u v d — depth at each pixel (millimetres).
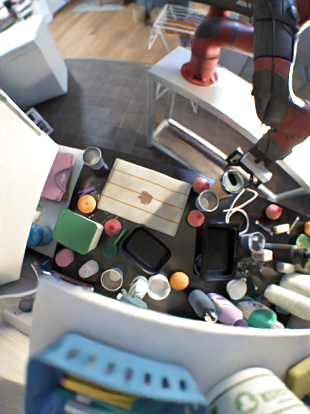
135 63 1837
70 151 785
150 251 679
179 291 661
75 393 138
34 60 1131
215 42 471
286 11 129
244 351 156
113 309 164
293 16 128
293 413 60
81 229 562
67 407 112
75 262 673
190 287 663
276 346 155
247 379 131
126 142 1690
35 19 961
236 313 475
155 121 1722
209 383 151
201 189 659
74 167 775
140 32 1946
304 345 153
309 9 147
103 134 1702
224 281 665
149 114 1157
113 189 703
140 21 1966
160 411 140
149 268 661
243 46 438
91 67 1836
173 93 1190
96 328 161
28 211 488
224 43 456
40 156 471
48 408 109
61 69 1619
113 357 136
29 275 582
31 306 339
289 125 262
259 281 663
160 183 707
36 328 159
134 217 691
